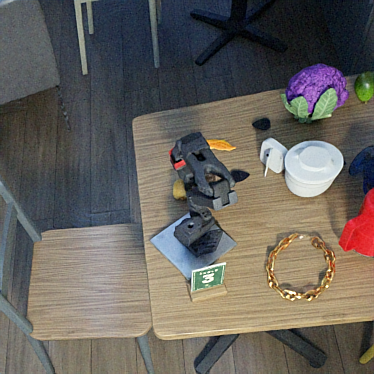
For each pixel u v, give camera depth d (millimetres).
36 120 2527
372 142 1137
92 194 2223
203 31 2531
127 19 2718
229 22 2410
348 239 965
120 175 2234
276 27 2421
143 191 1230
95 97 2500
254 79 2303
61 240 1586
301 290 1019
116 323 1408
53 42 2781
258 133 1226
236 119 1262
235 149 1220
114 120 2397
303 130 1198
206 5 2616
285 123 1220
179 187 1159
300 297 997
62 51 2726
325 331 1707
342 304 987
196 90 2358
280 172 1160
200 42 2500
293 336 1665
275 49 2357
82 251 1547
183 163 1014
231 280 1066
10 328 2010
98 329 1413
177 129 1294
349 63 2060
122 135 2340
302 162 1039
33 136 2479
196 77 2397
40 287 1524
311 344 1699
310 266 1038
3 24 1875
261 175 1168
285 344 1688
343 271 1016
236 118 1264
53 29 2835
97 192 2221
